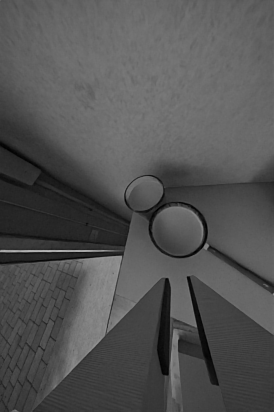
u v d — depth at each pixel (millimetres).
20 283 1561
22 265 1715
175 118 132
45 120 161
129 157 205
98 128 160
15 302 1440
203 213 220
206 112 122
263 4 67
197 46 84
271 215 181
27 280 1536
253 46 80
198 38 81
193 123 134
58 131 176
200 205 230
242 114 118
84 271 1280
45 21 84
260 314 140
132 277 214
